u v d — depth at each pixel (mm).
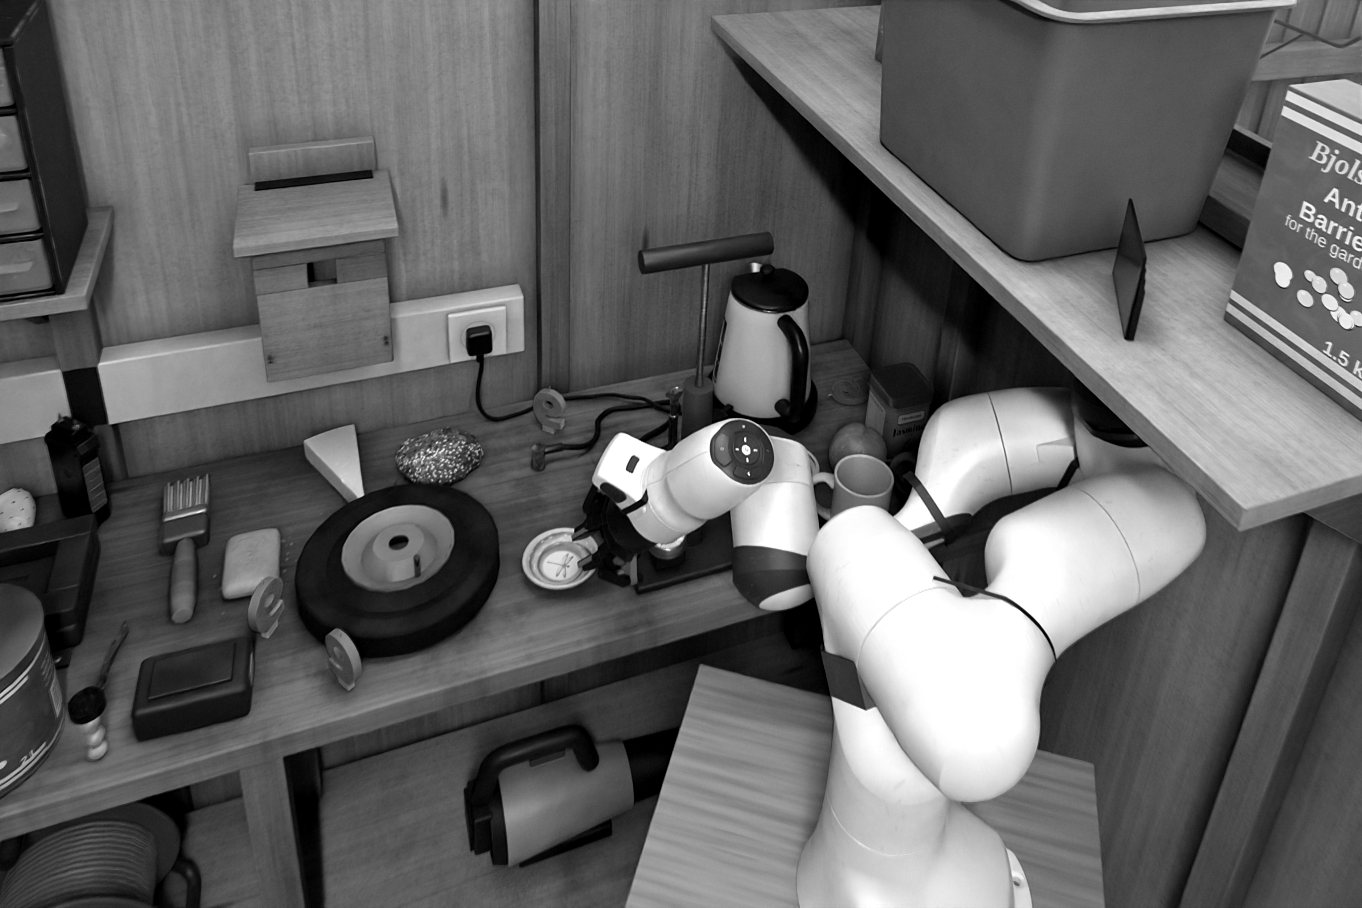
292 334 1292
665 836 1045
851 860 929
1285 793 1084
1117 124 883
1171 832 1253
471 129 1477
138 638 1211
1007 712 783
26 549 1249
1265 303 820
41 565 1253
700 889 1002
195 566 1284
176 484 1398
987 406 1142
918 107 1040
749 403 1581
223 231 1399
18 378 1331
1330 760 1032
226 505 1401
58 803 1043
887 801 885
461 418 1588
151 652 1196
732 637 2094
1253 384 783
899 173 1071
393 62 1399
